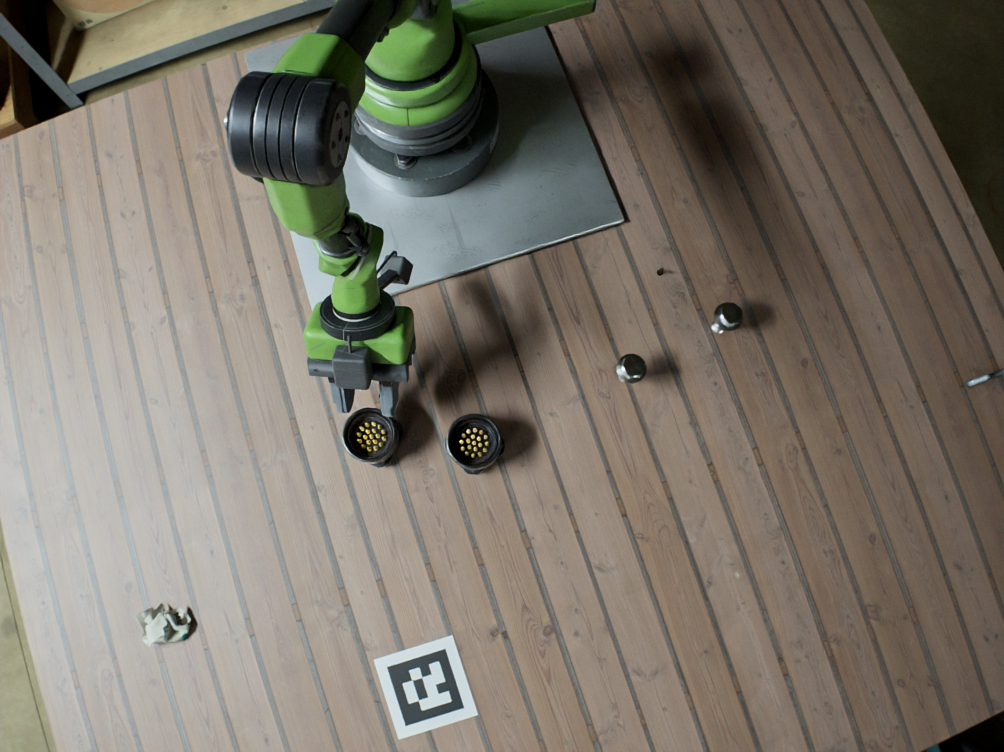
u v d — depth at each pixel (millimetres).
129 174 901
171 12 1854
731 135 912
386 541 812
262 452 831
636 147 908
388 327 694
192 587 800
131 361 852
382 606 798
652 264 877
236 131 433
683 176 900
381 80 726
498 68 920
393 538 813
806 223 889
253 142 436
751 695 779
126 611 794
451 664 785
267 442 833
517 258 878
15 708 1592
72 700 772
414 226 876
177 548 809
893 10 1980
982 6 1991
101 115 918
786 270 877
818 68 934
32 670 1611
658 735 770
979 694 776
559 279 873
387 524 816
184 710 772
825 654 787
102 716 769
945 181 903
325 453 831
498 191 885
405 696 778
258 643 788
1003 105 1922
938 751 1272
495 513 819
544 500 822
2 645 1622
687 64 933
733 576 805
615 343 858
